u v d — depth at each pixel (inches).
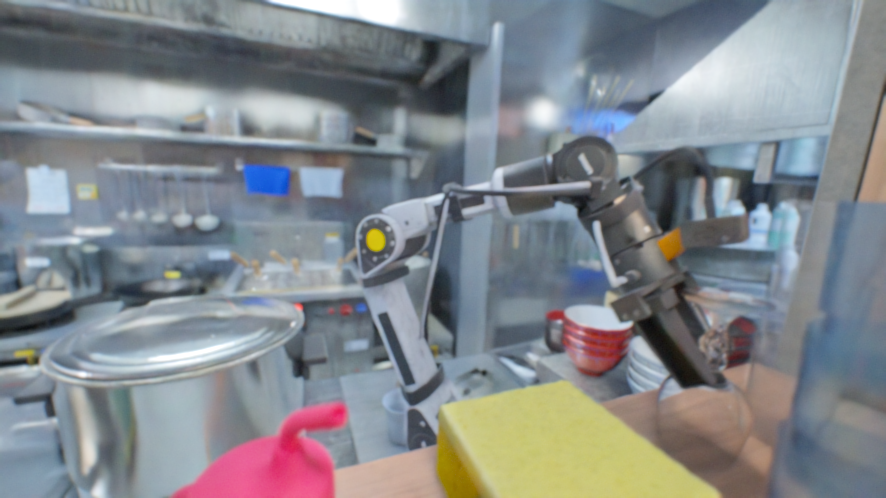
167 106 72.86
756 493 11.12
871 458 12.77
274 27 71.42
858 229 16.40
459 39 60.26
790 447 13.27
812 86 18.22
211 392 16.27
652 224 12.98
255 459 7.24
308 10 51.69
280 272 78.01
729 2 70.60
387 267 18.52
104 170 71.07
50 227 69.61
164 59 71.08
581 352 25.96
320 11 51.90
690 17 77.78
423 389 18.59
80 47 65.90
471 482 8.83
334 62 82.44
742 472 11.98
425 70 88.79
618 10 79.48
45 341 52.33
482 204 15.84
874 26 15.58
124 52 68.50
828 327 17.52
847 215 16.72
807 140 19.36
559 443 9.42
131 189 73.41
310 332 65.09
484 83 65.51
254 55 76.26
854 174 16.44
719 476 11.78
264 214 84.04
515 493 7.78
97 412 14.85
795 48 18.76
